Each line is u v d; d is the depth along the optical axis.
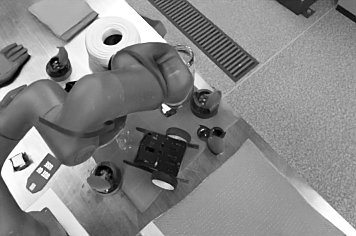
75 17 1.227
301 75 2.029
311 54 2.115
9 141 0.660
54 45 1.199
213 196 0.852
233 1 2.439
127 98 0.600
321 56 2.100
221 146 0.921
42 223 0.756
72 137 0.568
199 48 2.207
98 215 0.847
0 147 0.654
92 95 0.558
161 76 0.685
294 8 2.301
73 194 0.884
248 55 2.142
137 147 0.951
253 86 2.009
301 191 0.846
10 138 0.656
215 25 2.314
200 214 0.829
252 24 2.298
